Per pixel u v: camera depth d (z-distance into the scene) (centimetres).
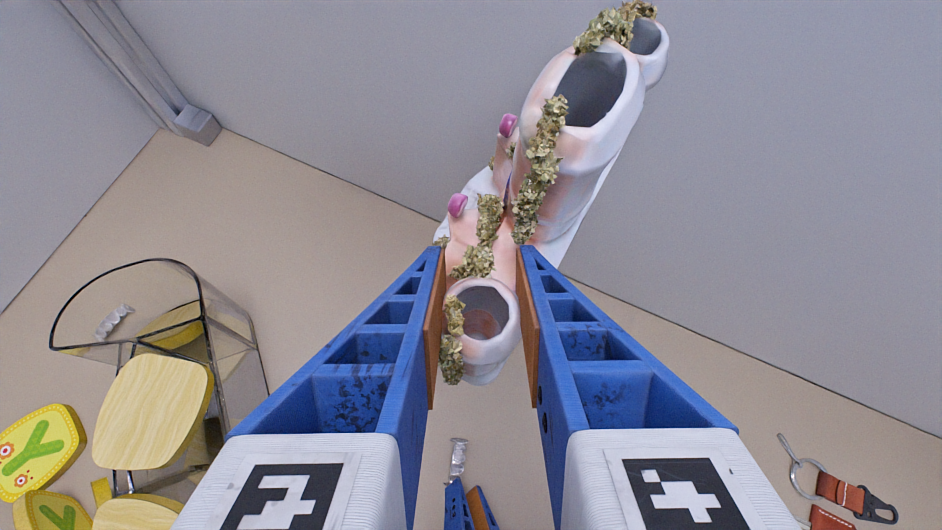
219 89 46.4
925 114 20.9
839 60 20.4
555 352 8.5
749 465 6.0
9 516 39.9
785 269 34.2
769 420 46.6
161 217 49.9
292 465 6.0
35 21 38.5
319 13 31.2
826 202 27.4
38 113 41.4
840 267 31.6
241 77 42.6
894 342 36.4
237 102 47.2
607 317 9.8
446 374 14.8
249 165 52.7
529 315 10.7
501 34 26.6
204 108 51.7
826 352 41.9
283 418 7.3
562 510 7.1
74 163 46.2
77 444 41.2
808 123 23.6
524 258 13.3
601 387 8.1
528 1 24.1
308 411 8.0
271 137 51.0
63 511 38.3
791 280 35.0
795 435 46.2
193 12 37.1
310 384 8.0
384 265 49.6
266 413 7.0
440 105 34.3
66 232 48.3
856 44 19.6
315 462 6.1
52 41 40.2
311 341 46.4
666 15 21.8
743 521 5.3
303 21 32.6
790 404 47.2
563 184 12.3
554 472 7.9
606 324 9.5
